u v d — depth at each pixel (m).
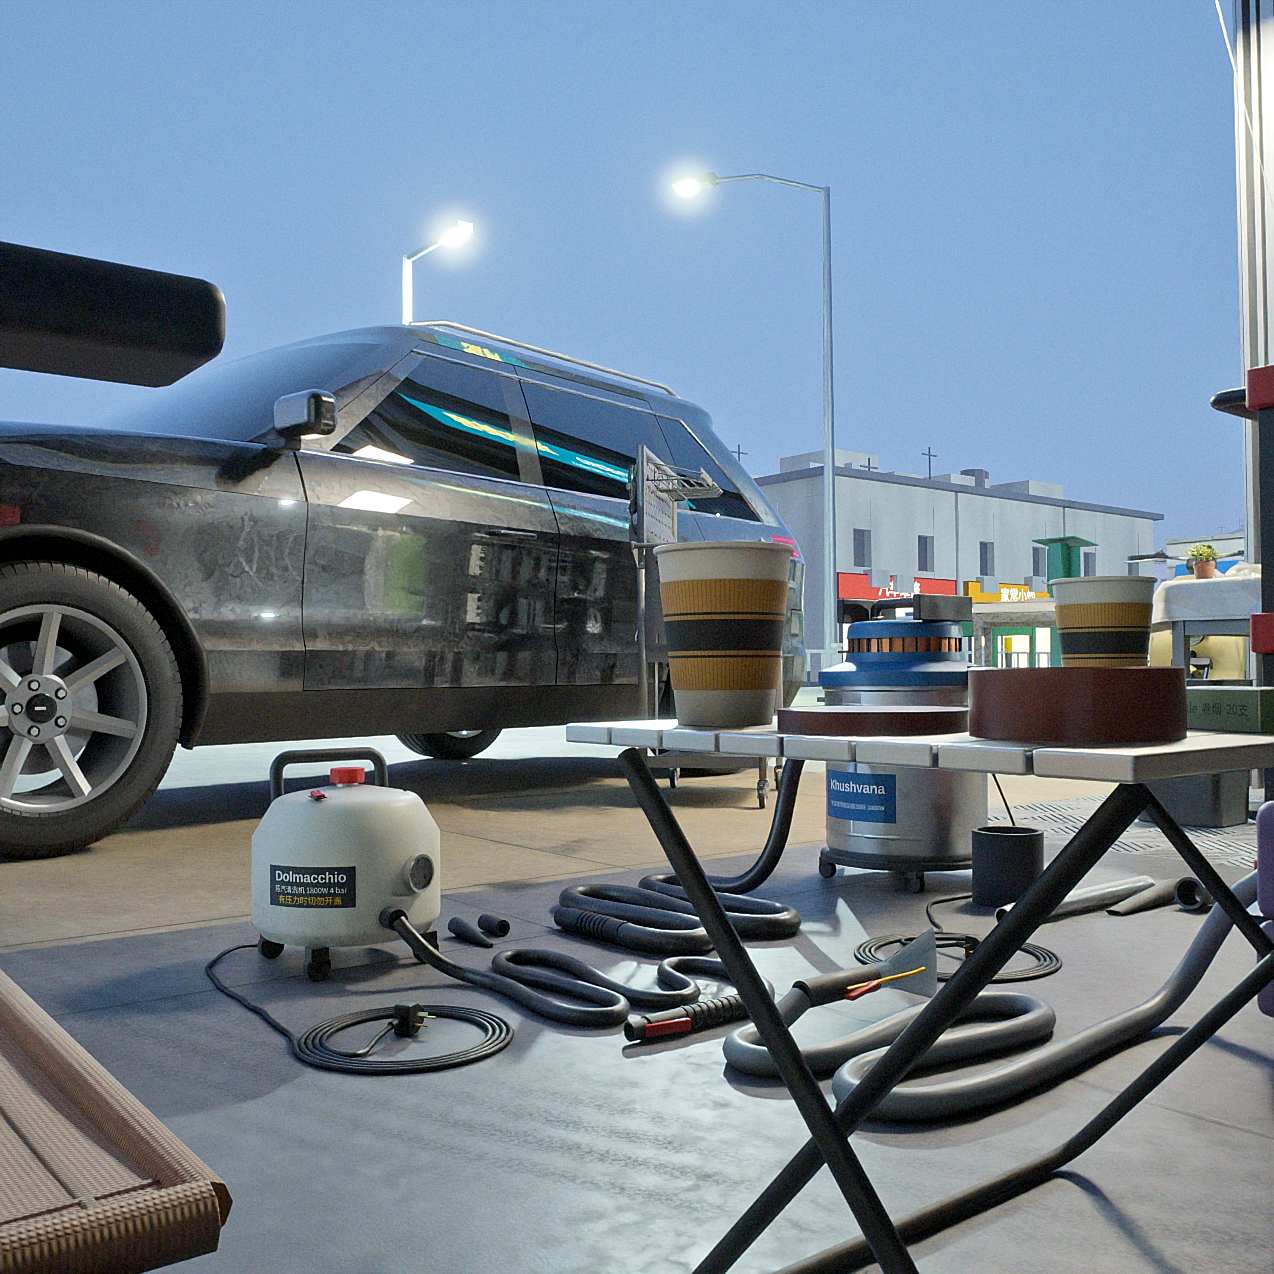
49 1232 0.325
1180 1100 1.263
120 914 2.277
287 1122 1.219
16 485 2.902
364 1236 0.971
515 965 1.781
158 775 3.185
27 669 3.015
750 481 5.679
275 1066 1.393
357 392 3.912
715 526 5.267
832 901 2.371
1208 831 3.338
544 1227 0.985
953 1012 0.605
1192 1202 1.020
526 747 7.237
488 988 1.735
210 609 3.345
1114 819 0.535
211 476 3.344
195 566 3.302
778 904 2.153
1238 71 4.540
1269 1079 1.324
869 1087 0.643
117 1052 1.446
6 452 2.902
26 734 2.968
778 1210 0.703
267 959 1.916
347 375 3.921
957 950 1.950
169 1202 0.344
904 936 2.028
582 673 4.543
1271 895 1.376
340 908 1.769
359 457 3.809
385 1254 0.940
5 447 2.906
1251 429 4.500
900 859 2.464
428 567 3.961
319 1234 0.974
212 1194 0.351
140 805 3.149
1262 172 4.341
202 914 2.275
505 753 6.718
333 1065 1.377
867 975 1.558
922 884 2.440
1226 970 1.804
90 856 3.003
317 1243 0.959
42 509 2.955
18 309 0.233
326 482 3.660
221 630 3.367
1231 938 2.017
